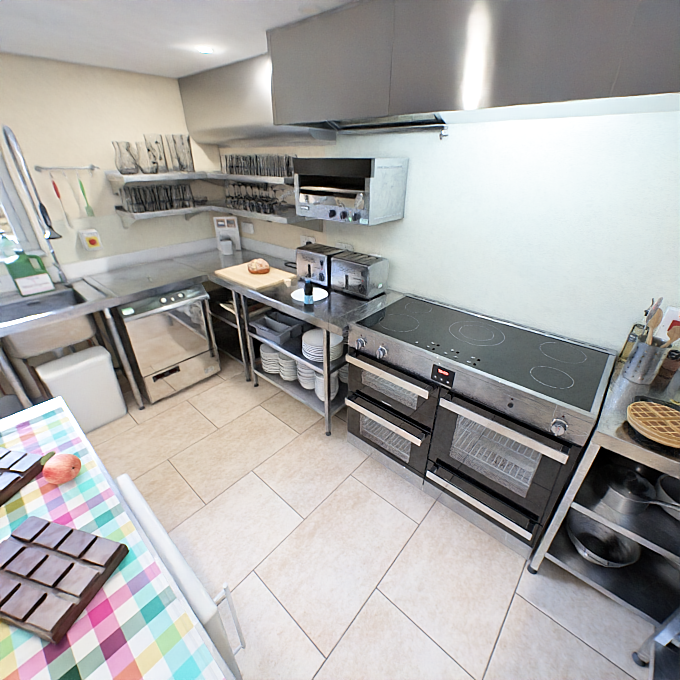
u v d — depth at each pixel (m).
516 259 1.675
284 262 2.817
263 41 1.727
